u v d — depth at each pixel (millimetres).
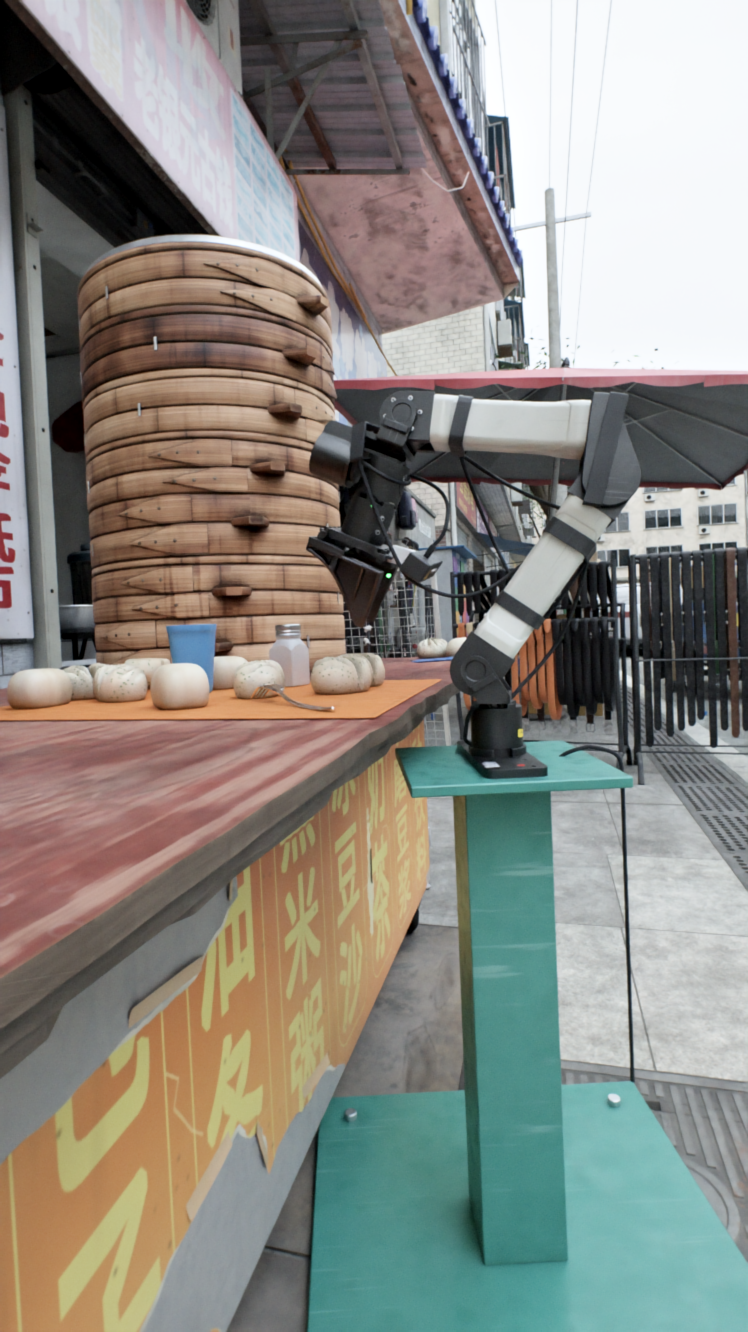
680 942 1615
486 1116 800
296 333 1280
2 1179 387
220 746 531
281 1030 779
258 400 1228
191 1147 583
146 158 2249
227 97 2814
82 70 1902
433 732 4917
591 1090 1095
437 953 1602
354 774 526
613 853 2242
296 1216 900
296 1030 823
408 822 1498
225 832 301
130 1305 495
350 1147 997
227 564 1215
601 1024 1303
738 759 3584
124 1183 493
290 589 1264
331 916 966
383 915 1254
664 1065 1177
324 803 471
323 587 1331
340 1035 986
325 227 5408
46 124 2278
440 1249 828
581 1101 1072
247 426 1219
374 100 3725
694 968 1494
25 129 2164
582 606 3267
